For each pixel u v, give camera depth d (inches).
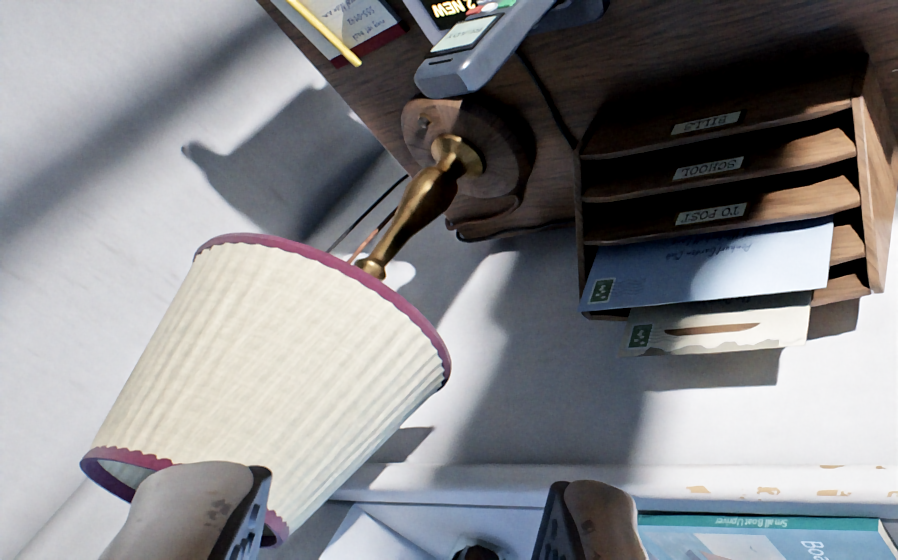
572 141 28.19
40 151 33.32
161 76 38.18
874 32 22.31
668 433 22.66
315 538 25.09
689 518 20.06
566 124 27.62
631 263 24.24
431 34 24.44
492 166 28.67
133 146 36.67
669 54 24.41
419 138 28.43
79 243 34.24
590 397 25.10
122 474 19.55
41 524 31.89
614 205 25.78
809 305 21.27
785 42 23.19
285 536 19.25
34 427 32.05
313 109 45.74
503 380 27.49
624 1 23.31
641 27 23.87
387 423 21.32
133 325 35.80
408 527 26.30
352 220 43.44
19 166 32.59
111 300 35.11
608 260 24.77
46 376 32.61
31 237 32.69
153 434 17.27
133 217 36.32
